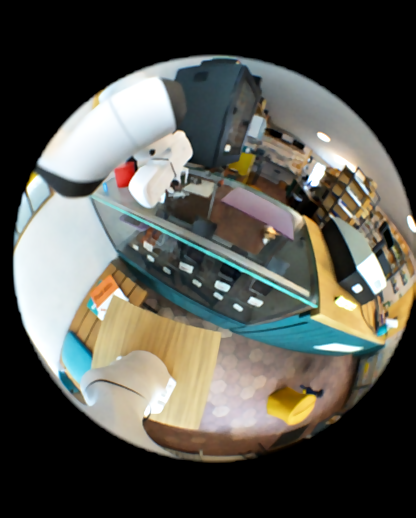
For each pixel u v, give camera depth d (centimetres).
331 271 32.6
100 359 17.2
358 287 24.2
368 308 27.6
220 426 36.3
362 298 25.1
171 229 28.8
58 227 21.6
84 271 46.1
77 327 33.9
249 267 27.2
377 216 123.3
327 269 32.5
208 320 92.6
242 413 48.6
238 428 33.8
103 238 54.9
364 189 51.3
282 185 399.1
